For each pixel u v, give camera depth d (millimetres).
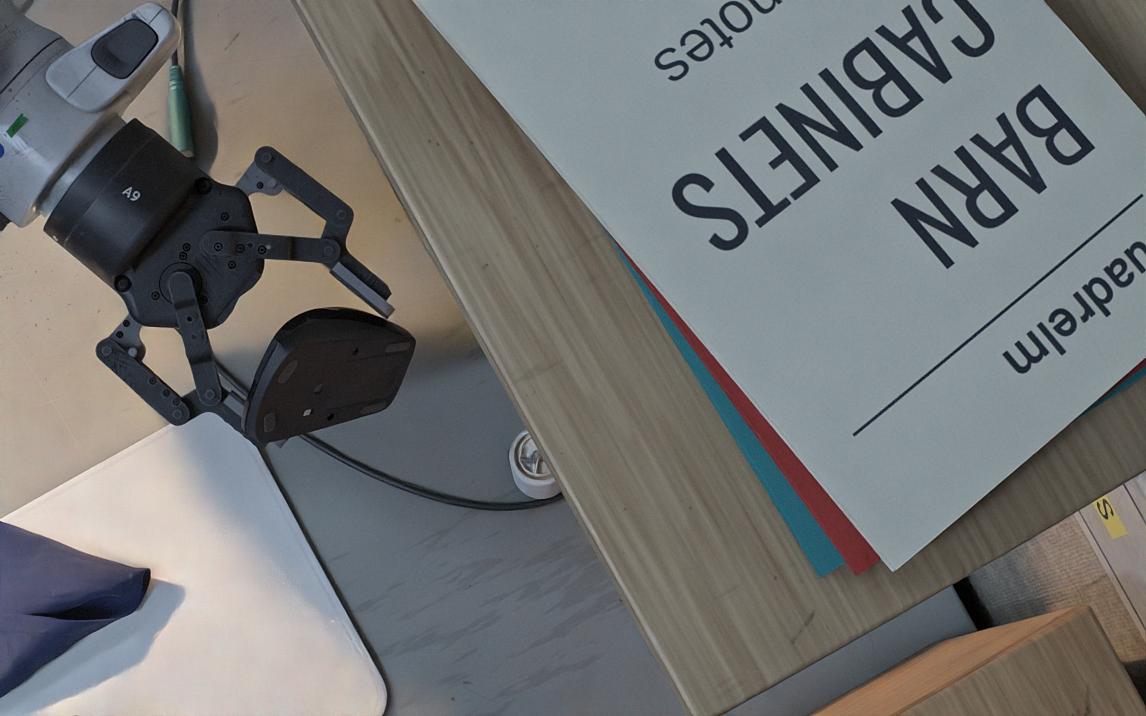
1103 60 546
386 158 540
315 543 1060
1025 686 722
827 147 521
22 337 1082
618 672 1047
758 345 511
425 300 1085
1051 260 515
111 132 917
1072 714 720
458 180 538
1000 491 522
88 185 902
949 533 520
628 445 524
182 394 1075
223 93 1109
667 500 522
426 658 1048
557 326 531
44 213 925
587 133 522
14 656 1022
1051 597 930
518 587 1055
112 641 1045
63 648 1030
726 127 522
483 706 1043
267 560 1053
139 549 1054
